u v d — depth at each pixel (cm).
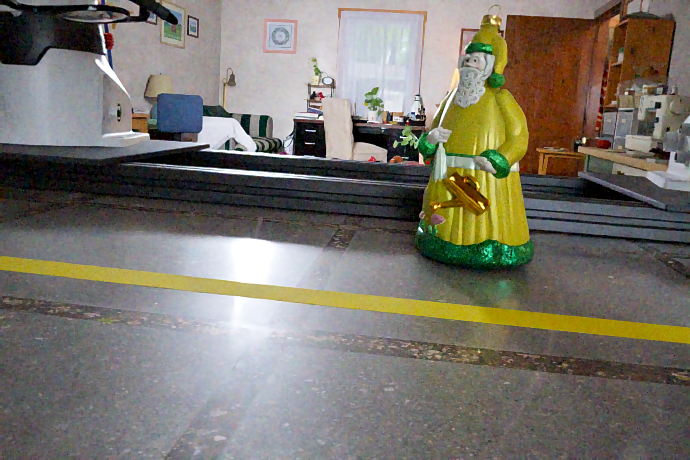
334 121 657.0
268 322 26.7
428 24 726.8
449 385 21.6
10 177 58.4
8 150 57.4
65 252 35.9
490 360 24.1
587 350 25.8
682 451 18.0
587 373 23.4
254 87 773.9
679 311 32.2
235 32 764.5
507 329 27.8
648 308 32.4
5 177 58.5
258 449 16.8
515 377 22.6
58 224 43.4
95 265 33.7
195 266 34.8
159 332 24.7
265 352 23.4
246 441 17.1
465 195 36.5
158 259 35.8
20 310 26.0
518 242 38.0
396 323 27.6
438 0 719.9
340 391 20.6
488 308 30.6
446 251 38.2
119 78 537.0
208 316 26.9
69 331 24.1
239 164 78.2
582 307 31.8
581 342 26.7
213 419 18.2
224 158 77.8
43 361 21.3
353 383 21.3
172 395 19.5
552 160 650.5
